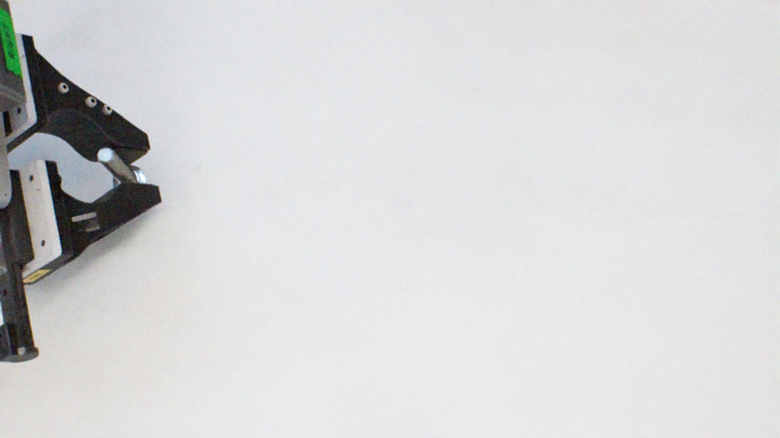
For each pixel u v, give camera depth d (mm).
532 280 653
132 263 655
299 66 680
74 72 679
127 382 641
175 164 668
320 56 681
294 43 683
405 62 681
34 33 684
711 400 639
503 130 672
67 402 639
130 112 674
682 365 643
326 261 656
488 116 674
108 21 686
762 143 670
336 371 643
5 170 516
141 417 637
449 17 687
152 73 679
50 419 637
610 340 646
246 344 646
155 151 669
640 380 642
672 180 666
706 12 687
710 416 638
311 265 655
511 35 684
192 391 640
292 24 686
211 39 684
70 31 685
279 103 675
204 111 674
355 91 677
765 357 644
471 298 651
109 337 647
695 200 663
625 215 661
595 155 669
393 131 672
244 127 672
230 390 640
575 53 682
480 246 658
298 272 654
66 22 686
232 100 676
